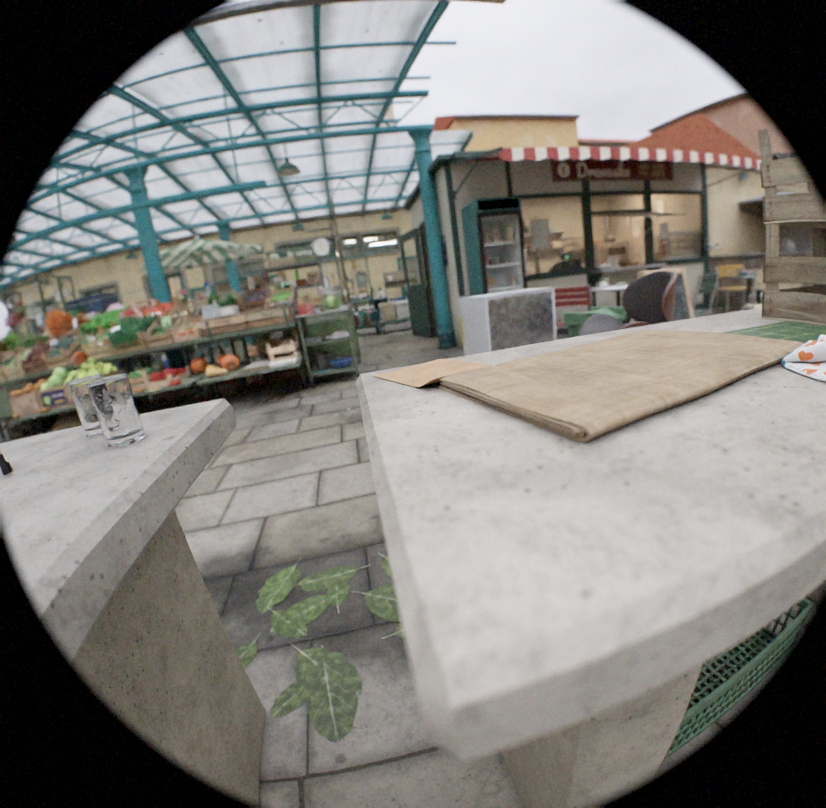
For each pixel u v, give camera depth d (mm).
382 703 884
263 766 736
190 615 662
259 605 1259
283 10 2687
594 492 266
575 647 161
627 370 482
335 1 2492
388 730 815
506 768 698
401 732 807
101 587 288
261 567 1462
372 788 685
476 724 154
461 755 159
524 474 305
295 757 760
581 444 342
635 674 170
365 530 1626
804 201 653
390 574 1343
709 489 245
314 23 2974
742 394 398
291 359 4219
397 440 411
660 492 253
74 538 285
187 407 716
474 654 159
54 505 351
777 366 473
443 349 5971
